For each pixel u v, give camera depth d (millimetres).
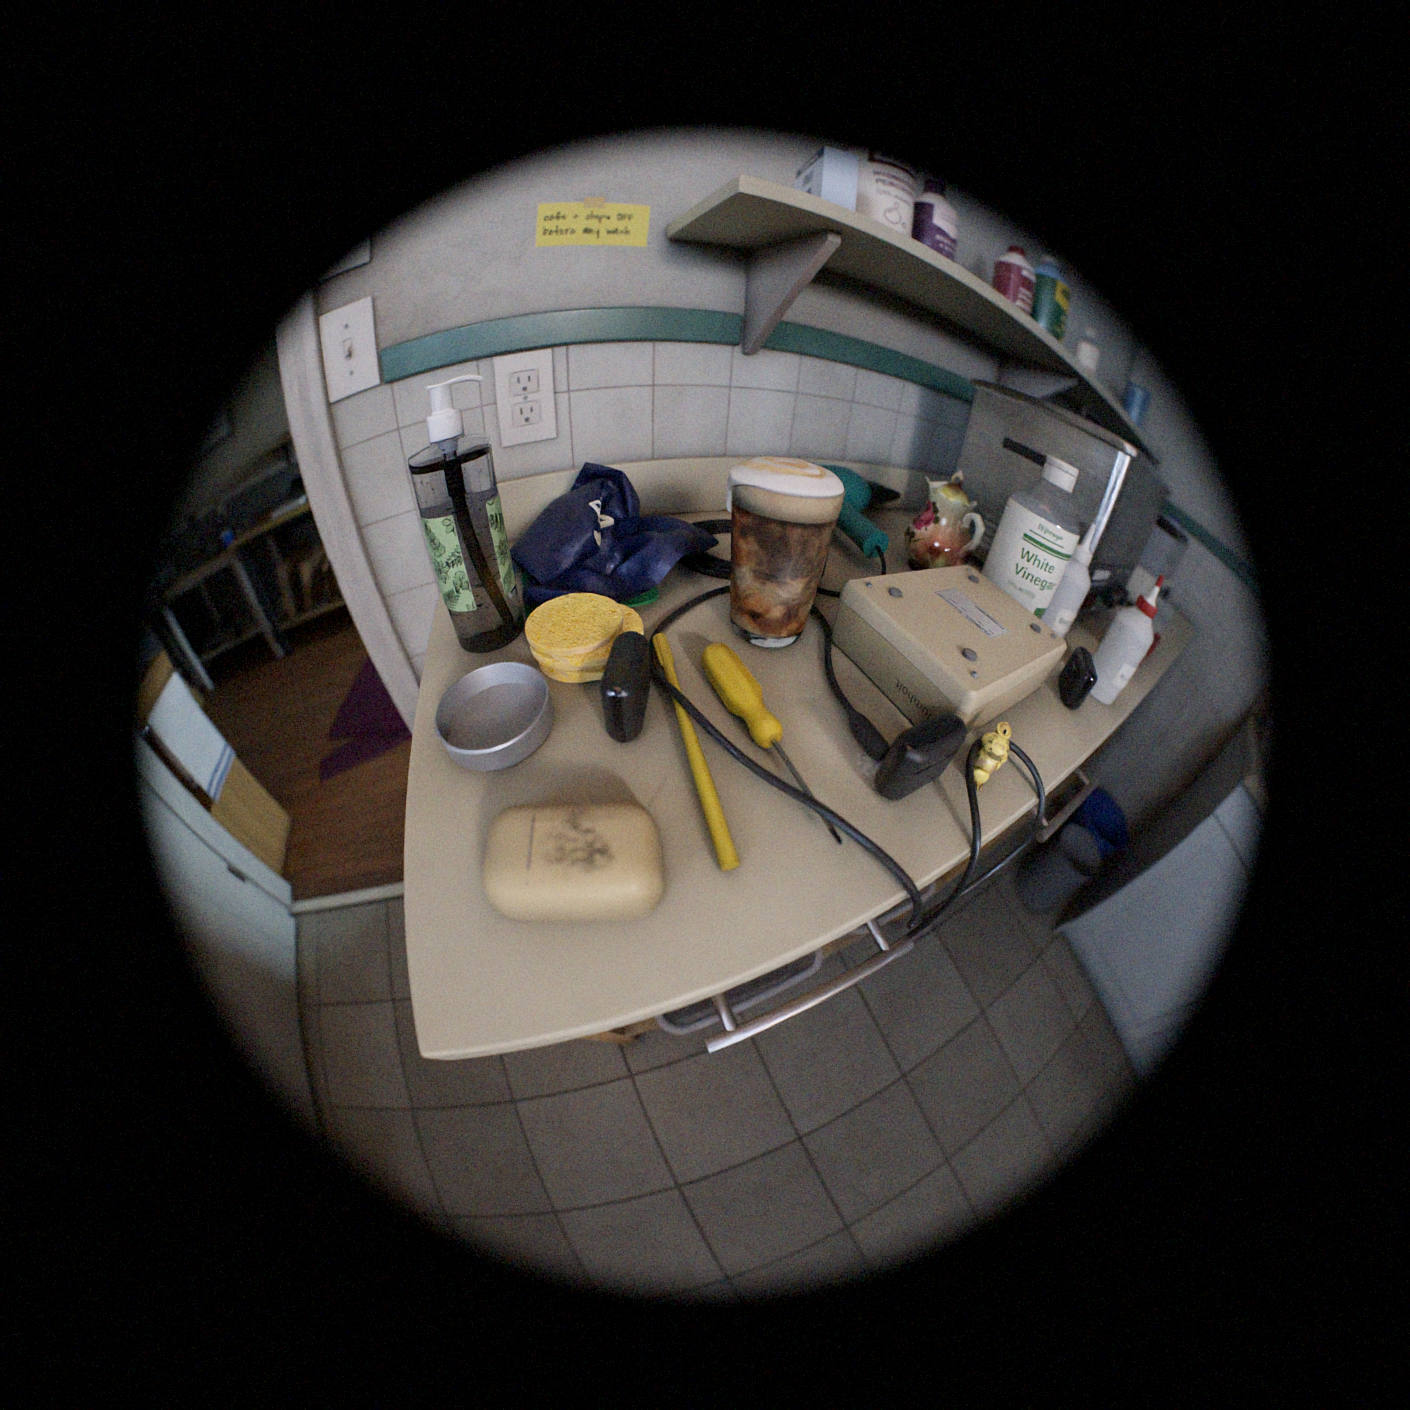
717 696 311
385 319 236
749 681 288
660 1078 754
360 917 900
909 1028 826
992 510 477
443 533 250
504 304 291
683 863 221
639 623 322
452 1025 147
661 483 519
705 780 242
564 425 429
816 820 244
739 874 219
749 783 260
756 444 537
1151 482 297
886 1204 489
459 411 215
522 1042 149
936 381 516
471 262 234
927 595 324
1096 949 769
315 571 1664
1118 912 714
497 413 383
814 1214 497
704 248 309
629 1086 733
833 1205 510
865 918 207
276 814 970
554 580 383
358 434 313
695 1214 508
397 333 256
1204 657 649
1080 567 332
